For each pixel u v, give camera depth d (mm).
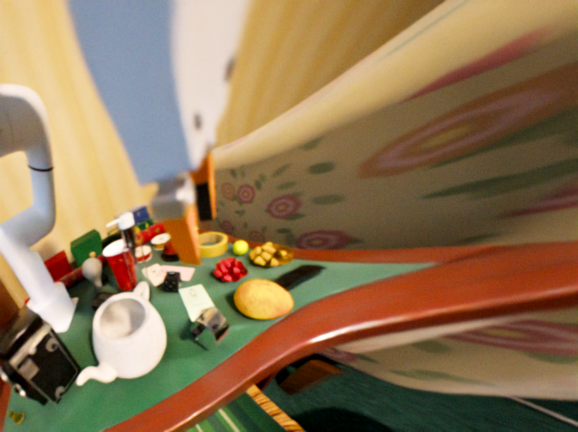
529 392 326
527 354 289
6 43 432
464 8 213
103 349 211
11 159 593
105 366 212
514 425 408
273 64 597
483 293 142
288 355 147
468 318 149
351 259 189
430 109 214
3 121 165
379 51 254
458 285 148
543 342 281
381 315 143
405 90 217
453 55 206
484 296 140
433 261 165
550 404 422
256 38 553
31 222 334
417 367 338
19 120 177
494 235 230
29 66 460
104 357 214
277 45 577
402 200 240
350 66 674
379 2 616
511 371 302
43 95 506
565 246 153
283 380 521
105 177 701
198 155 52
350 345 364
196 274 325
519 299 137
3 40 429
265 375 161
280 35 569
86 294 489
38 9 420
